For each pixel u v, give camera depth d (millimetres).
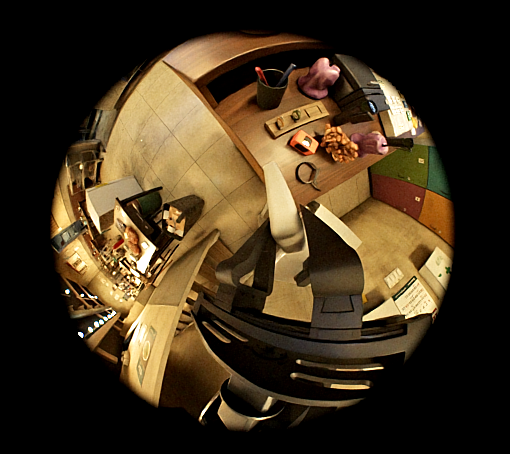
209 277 1484
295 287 1058
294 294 999
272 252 93
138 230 617
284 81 74
